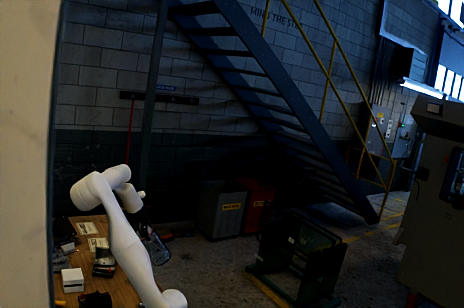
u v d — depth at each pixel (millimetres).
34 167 299
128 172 1275
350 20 5196
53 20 276
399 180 7592
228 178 4615
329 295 3101
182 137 4051
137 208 1343
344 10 5059
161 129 3869
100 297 1242
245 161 4706
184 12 3483
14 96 274
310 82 5025
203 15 3775
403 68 5969
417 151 2759
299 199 5593
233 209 3972
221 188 4317
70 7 2962
